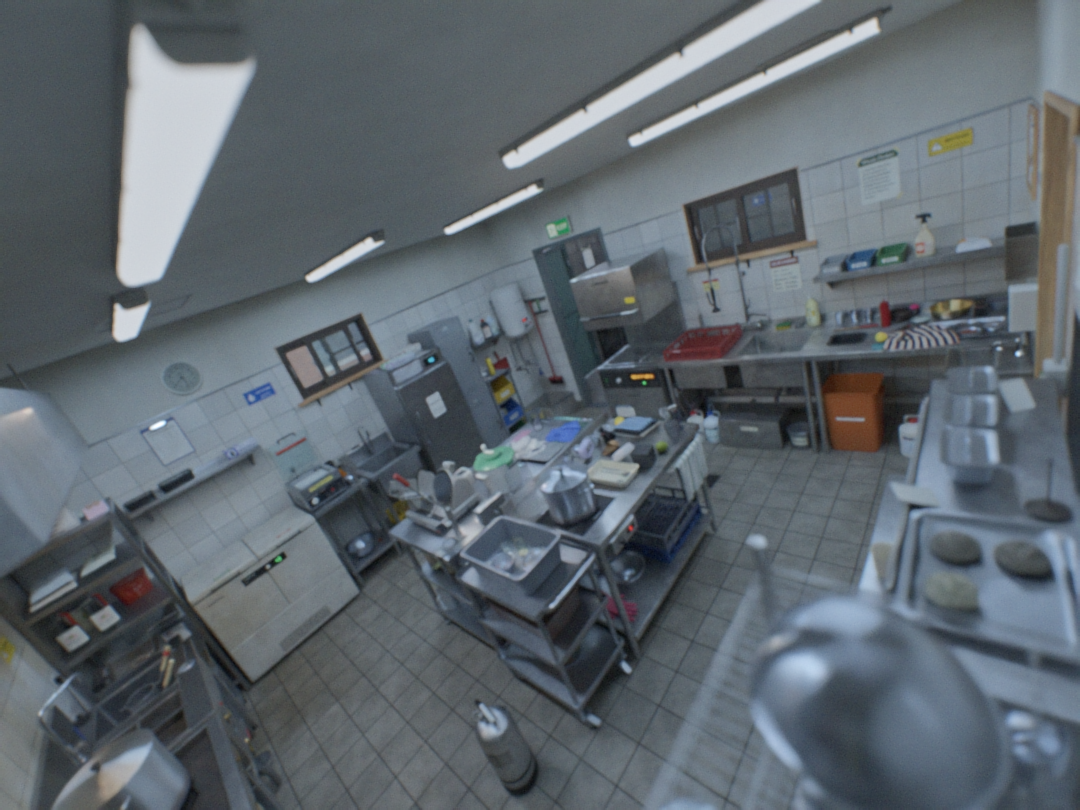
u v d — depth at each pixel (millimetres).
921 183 2826
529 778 2014
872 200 3020
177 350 3413
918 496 1069
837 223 3207
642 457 2509
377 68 756
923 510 1023
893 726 453
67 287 1345
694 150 3594
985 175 2630
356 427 4378
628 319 3892
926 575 905
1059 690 673
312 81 718
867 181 2990
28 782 1774
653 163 3849
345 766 2441
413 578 3780
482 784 2118
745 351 3657
